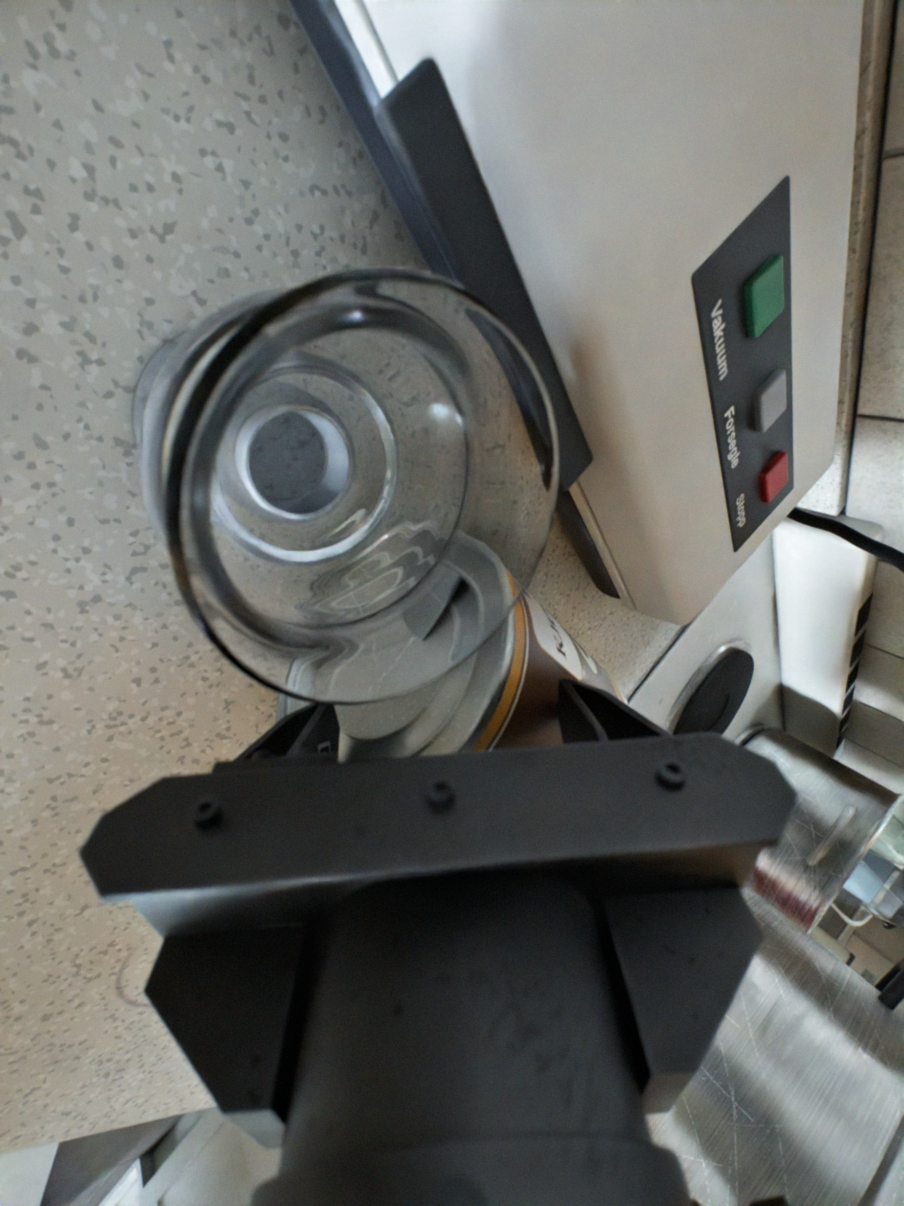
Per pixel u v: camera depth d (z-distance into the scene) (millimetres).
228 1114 74
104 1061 238
